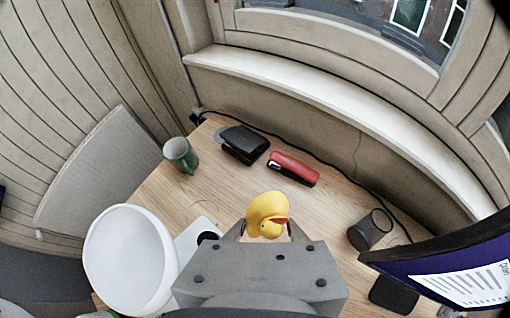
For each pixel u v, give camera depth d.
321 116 0.395
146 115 0.931
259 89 0.458
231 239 0.168
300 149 0.504
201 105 0.769
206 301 0.070
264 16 0.330
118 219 0.395
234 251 0.118
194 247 0.400
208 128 0.583
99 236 0.356
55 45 0.274
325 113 0.379
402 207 0.402
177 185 0.491
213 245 0.123
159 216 0.449
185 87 0.714
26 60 0.187
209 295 0.073
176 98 0.884
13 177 0.310
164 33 0.452
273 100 0.461
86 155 0.639
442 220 0.280
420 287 0.151
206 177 0.495
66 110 0.493
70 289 0.517
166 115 1.061
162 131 1.111
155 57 0.632
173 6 0.321
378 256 0.196
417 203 0.340
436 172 0.215
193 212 0.448
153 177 0.512
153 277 0.344
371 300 0.265
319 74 0.367
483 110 0.097
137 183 1.045
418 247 0.122
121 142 0.796
